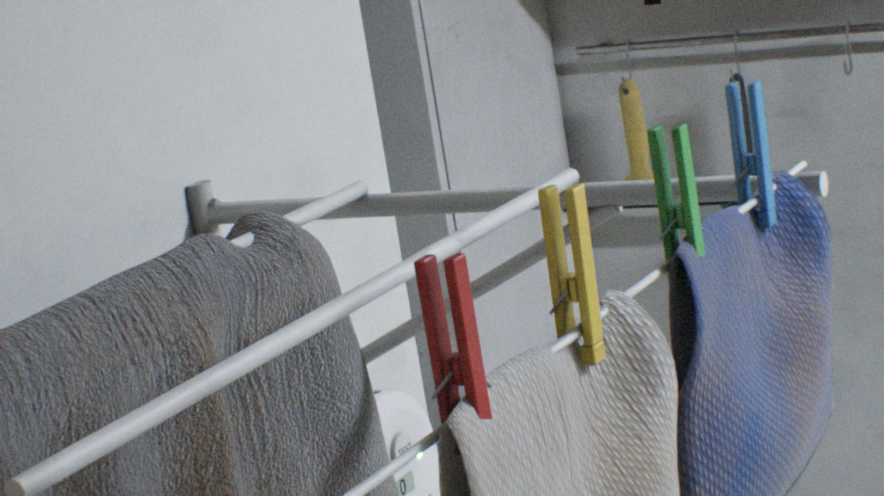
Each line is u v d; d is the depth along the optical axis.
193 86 1.225
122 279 0.958
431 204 1.137
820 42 2.659
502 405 0.712
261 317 1.028
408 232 2.583
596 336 0.784
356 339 1.102
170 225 1.201
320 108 1.352
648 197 1.072
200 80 1.232
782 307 0.950
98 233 1.140
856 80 2.649
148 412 0.757
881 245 2.694
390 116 2.549
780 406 0.923
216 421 0.976
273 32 1.305
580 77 2.843
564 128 2.877
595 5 2.802
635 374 0.795
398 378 1.430
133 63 1.173
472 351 0.692
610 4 2.791
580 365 0.786
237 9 1.269
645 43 2.737
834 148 2.690
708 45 2.737
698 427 0.879
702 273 0.874
